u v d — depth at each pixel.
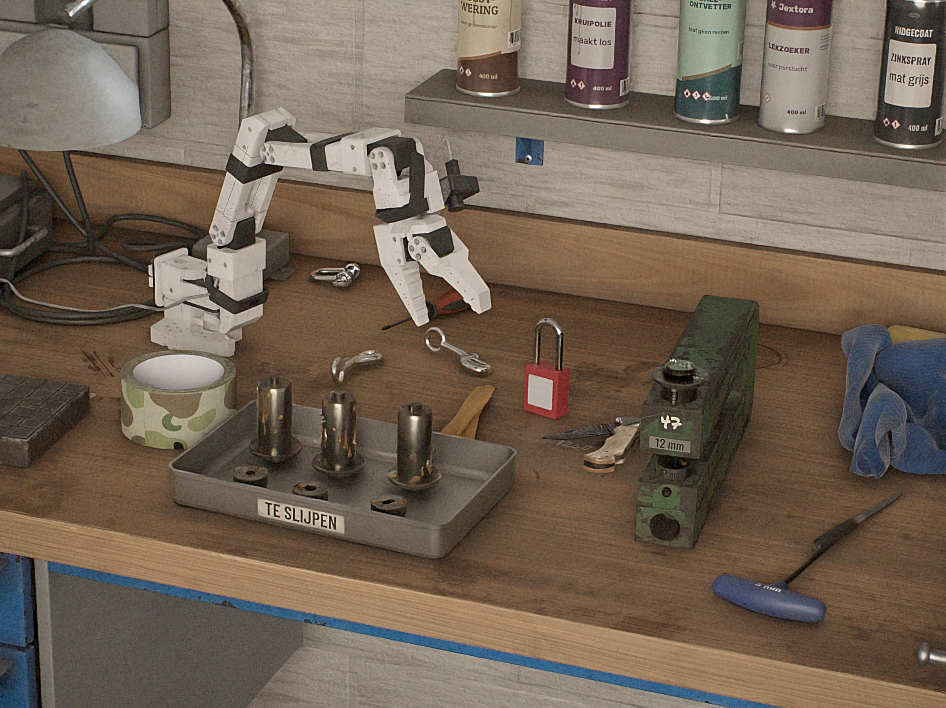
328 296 2.478
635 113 2.340
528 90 2.407
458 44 2.384
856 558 1.947
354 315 2.429
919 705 1.757
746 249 2.412
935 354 2.200
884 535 1.988
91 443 2.120
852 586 1.901
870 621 1.847
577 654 1.844
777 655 1.794
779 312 2.424
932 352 2.203
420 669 2.762
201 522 1.979
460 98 2.374
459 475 2.074
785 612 1.836
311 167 2.167
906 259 2.383
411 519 1.915
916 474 2.103
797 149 2.262
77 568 2.053
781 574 1.917
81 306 2.433
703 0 2.266
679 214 2.451
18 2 2.568
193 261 2.351
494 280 2.523
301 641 2.677
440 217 2.135
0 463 2.075
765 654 1.795
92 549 1.970
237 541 1.948
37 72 2.047
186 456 2.026
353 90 2.528
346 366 2.265
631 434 2.130
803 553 1.953
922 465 2.098
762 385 2.283
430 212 2.146
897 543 1.975
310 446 2.124
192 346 2.315
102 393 2.226
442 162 2.521
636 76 2.411
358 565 1.914
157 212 2.637
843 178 2.257
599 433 2.147
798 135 2.284
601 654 1.836
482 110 2.360
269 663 2.595
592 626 1.831
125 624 2.231
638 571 1.916
